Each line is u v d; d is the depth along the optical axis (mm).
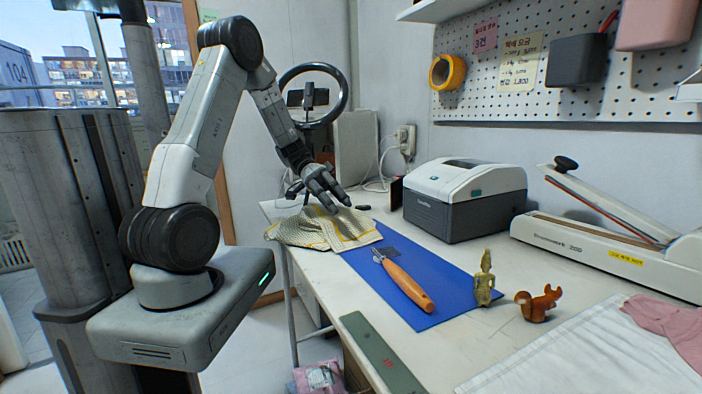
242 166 1422
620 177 587
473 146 900
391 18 1160
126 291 528
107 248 498
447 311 441
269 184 1499
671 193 525
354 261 602
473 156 907
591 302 448
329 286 526
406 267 569
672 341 356
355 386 1096
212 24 555
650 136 538
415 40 1057
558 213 706
